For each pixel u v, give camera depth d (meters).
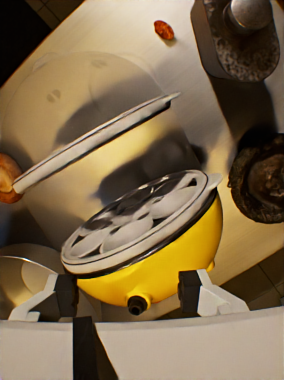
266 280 1.480
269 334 0.096
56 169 0.189
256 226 0.366
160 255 0.204
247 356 0.088
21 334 0.097
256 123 0.315
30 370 0.082
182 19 0.278
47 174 0.191
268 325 0.100
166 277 0.212
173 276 0.214
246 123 0.316
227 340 0.095
